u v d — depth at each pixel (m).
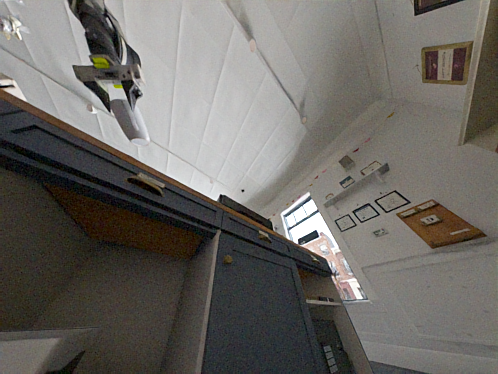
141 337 0.601
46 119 0.285
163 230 0.499
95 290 0.584
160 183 0.390
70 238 0.481
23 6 1.329
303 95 1.870
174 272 0.826
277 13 1.361
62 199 0.364
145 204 0.350
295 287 0.583
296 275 0.631
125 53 0.347
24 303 0.399
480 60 0.781
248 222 0.599
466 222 1.041
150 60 1.613
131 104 0.353
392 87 1.702
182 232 0.511
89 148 0.312
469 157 1.130
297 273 0.647
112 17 0.324
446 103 1.310
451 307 0.992
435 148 1.319
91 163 0.305
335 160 2.300
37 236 0.368
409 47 1.262
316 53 1.567
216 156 2.602
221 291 0.344
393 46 1.374
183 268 0.874
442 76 1.190
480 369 0.840
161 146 2.451
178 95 1.874
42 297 0.453
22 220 0.322
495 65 0.811
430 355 1.000
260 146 2.446
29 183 0.310
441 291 1.048
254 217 0.646
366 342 1.310
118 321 0.582
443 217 1.142
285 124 2.160
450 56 1.063
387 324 1.234
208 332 0.279
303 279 1.177
